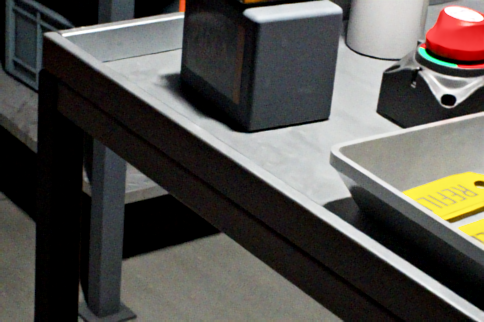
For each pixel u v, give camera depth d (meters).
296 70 0.827
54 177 0.914
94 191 2.118
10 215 2.497
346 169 0.721
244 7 0.812
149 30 0.929
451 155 0.781
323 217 0.681
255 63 0.809
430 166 0.772
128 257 2.391
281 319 2.245
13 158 2.717
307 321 2.246
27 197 2.568
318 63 0.834
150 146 0.804
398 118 0.857
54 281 0.949
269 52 0.811
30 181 2.630
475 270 0.659
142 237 2.462
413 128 0.769
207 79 0.860
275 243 0.717
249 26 0.804
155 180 0.806
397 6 0.949
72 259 0.951
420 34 0.971
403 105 0.851
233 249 2.450
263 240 0.726
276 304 2.287
